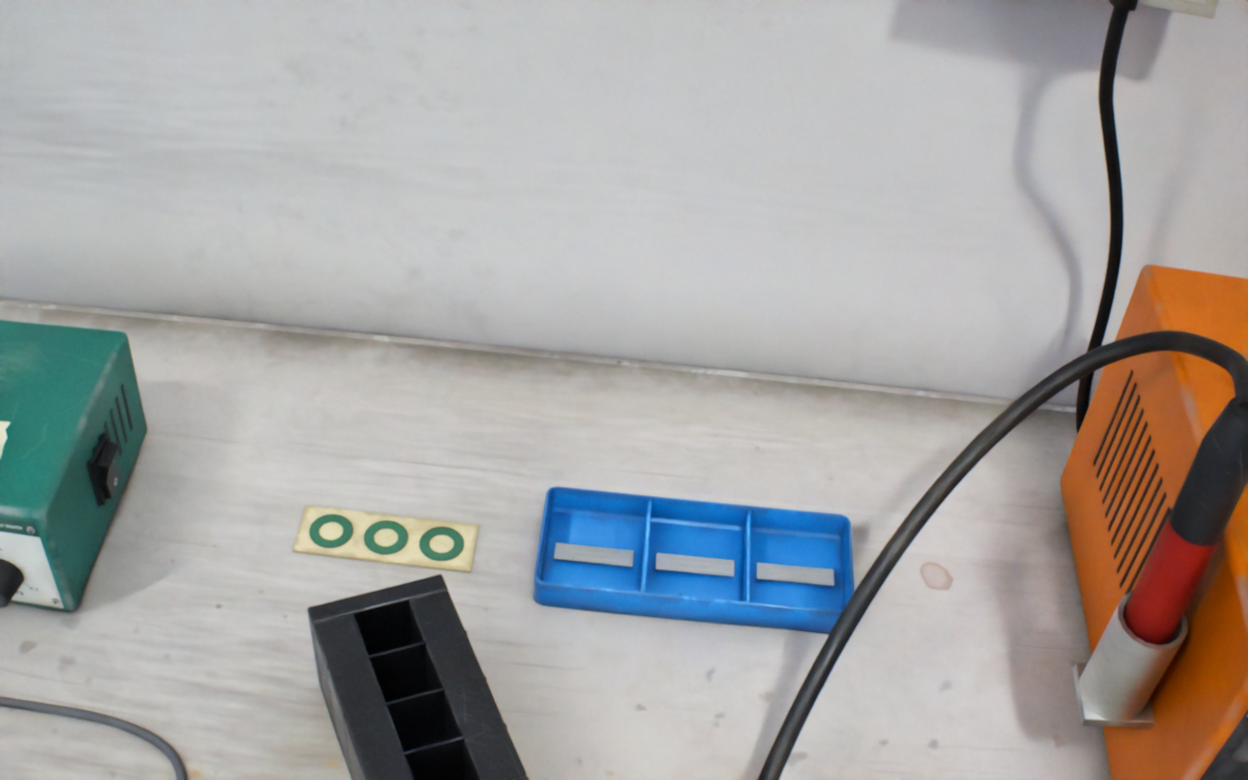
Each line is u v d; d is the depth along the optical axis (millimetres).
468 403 601
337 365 612
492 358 622
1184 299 489
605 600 519
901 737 492
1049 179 549
